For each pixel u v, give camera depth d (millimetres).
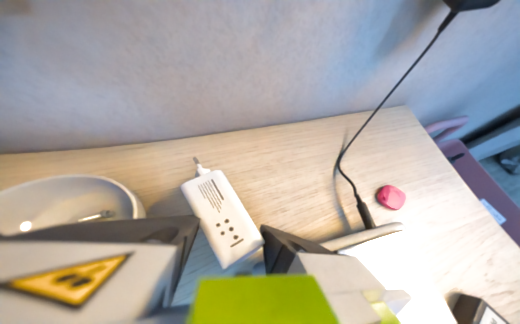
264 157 183
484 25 185
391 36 154
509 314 166
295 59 141
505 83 323
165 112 147
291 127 205
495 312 148
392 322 60
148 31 102
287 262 70
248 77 142
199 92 140
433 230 186
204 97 145
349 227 170
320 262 64
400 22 146
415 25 154
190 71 125
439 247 179
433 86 247
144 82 123
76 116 132
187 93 138
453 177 220
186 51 114
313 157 194
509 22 195
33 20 92
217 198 98
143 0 93
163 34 104
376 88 207
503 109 458
